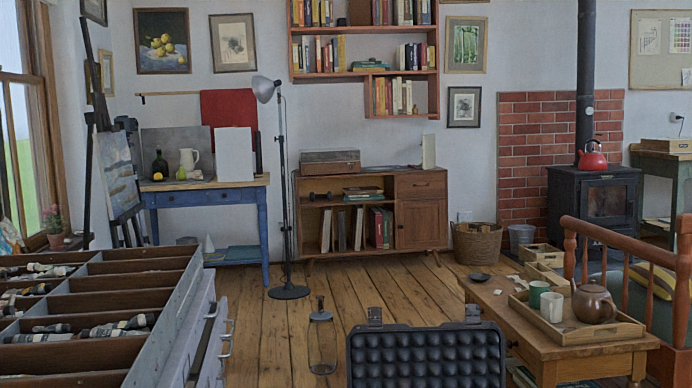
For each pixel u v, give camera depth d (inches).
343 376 99.37
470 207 179.84
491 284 95.51
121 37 158.83
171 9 158.16
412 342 70.32
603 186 154.27
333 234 174.19
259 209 148.10
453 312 128.32
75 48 128.81
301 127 169.23
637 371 72.08
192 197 145.90
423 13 159.05
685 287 71.45
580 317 75.93
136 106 162.20
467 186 178.68
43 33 122.80
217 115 161.19
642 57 179.21
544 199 180.19
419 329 69.52
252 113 162.77
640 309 83.87
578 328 70.02
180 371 41.79
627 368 71.99
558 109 176.27
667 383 74.11
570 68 177.24
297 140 169.64
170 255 63.50
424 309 130.98
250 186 147.44
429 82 169.84
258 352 110.53
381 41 168.43
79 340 37.18
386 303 135.93
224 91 160.90
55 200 127.77
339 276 159.45
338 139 171.18
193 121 164.91
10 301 44.80
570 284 80.77
